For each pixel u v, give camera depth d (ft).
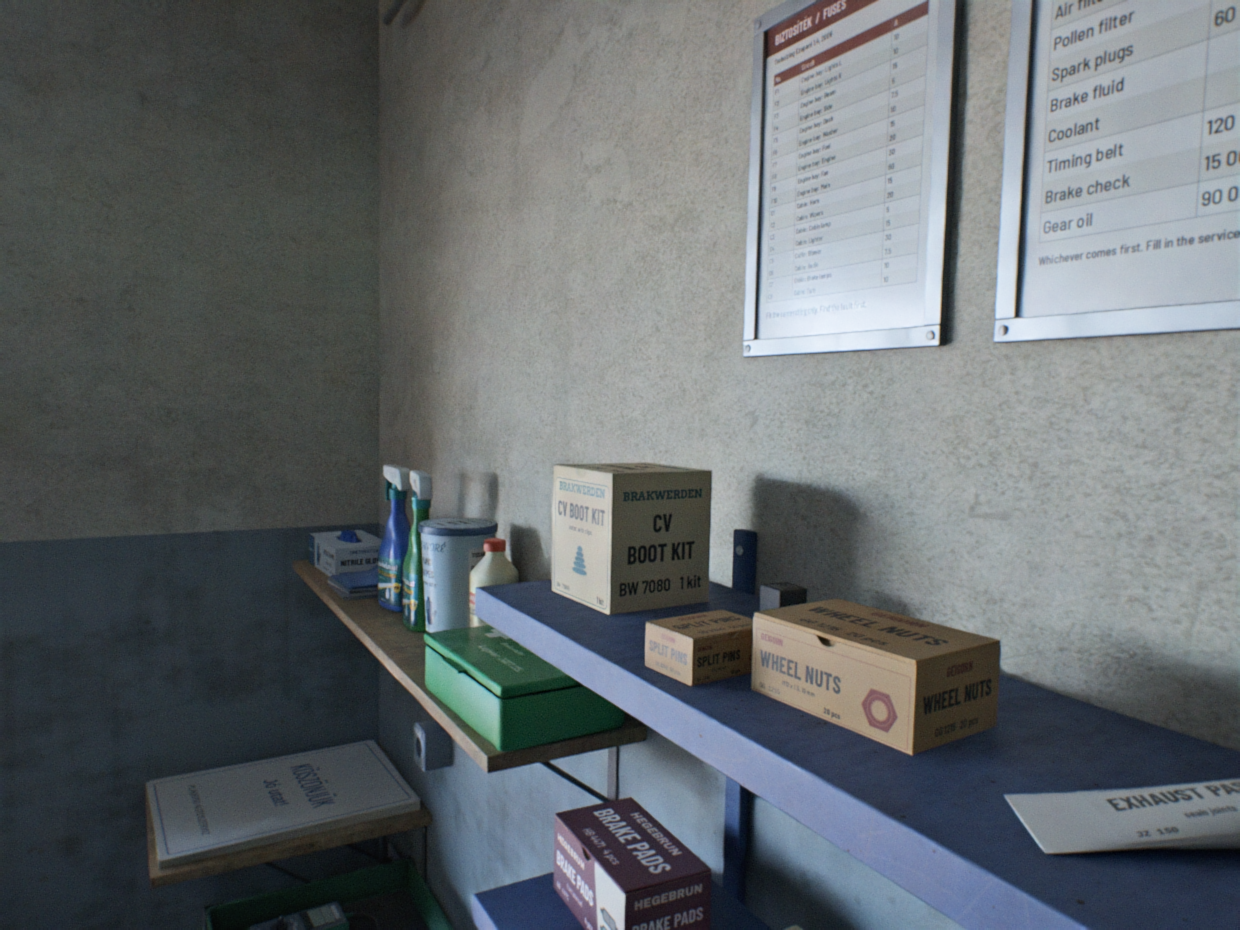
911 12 2.241
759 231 2.785
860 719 1.619
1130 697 1.797
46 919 6.188
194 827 5.656
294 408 6.762
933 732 1.558
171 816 5.797
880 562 2.388
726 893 2.937
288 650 6.877
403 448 6.491
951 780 1.425
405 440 6.440
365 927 5.485
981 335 2.093
